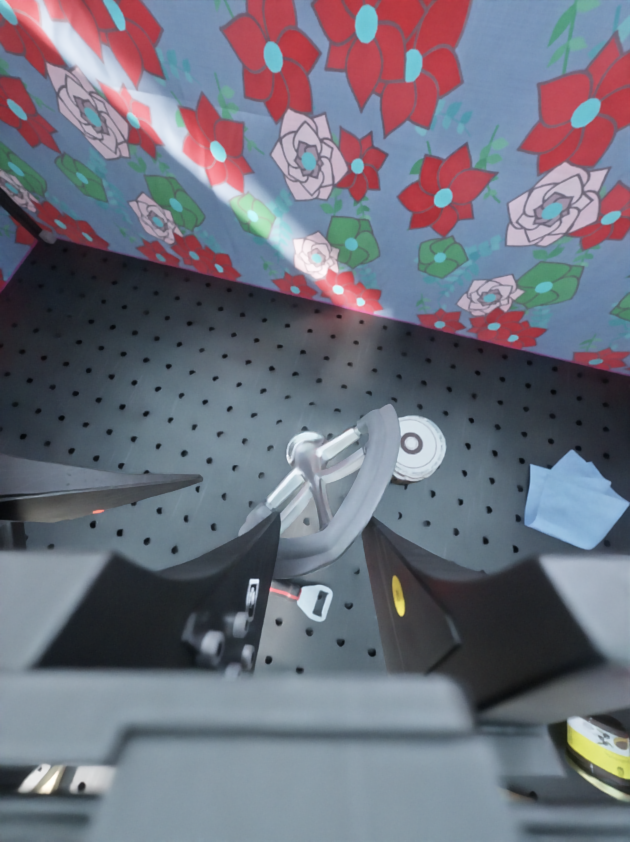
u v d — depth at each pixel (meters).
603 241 0.348
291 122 0.322
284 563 0.129
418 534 0.464
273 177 0.384
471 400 0.531
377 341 0.566
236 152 0.367
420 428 0.390
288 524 0.166
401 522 0.469
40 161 0.460
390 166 0.336
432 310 0.529
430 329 0.574
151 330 0.569
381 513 0.473
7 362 0.547
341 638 0.433
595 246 0.355
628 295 0.402
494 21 0.226
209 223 0.483
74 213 0.548
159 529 0.464
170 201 0.464
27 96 0.373
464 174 0.323
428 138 0.303
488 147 0.296
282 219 0.439
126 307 0.594
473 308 0.498
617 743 0.344
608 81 0.238
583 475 0.491
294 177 0.377
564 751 0.378
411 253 0.433
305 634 0.424
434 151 0.312
